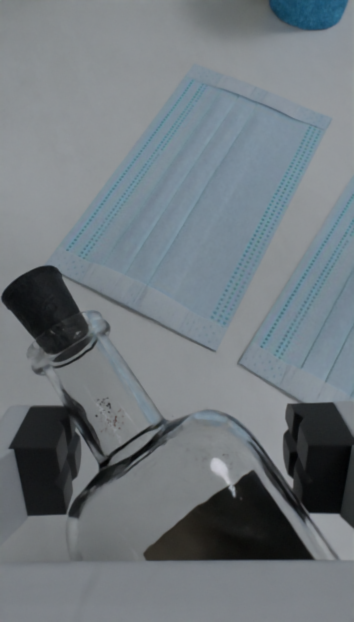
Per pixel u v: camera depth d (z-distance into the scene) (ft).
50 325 0.313
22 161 0.810
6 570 0.169
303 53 0.975
